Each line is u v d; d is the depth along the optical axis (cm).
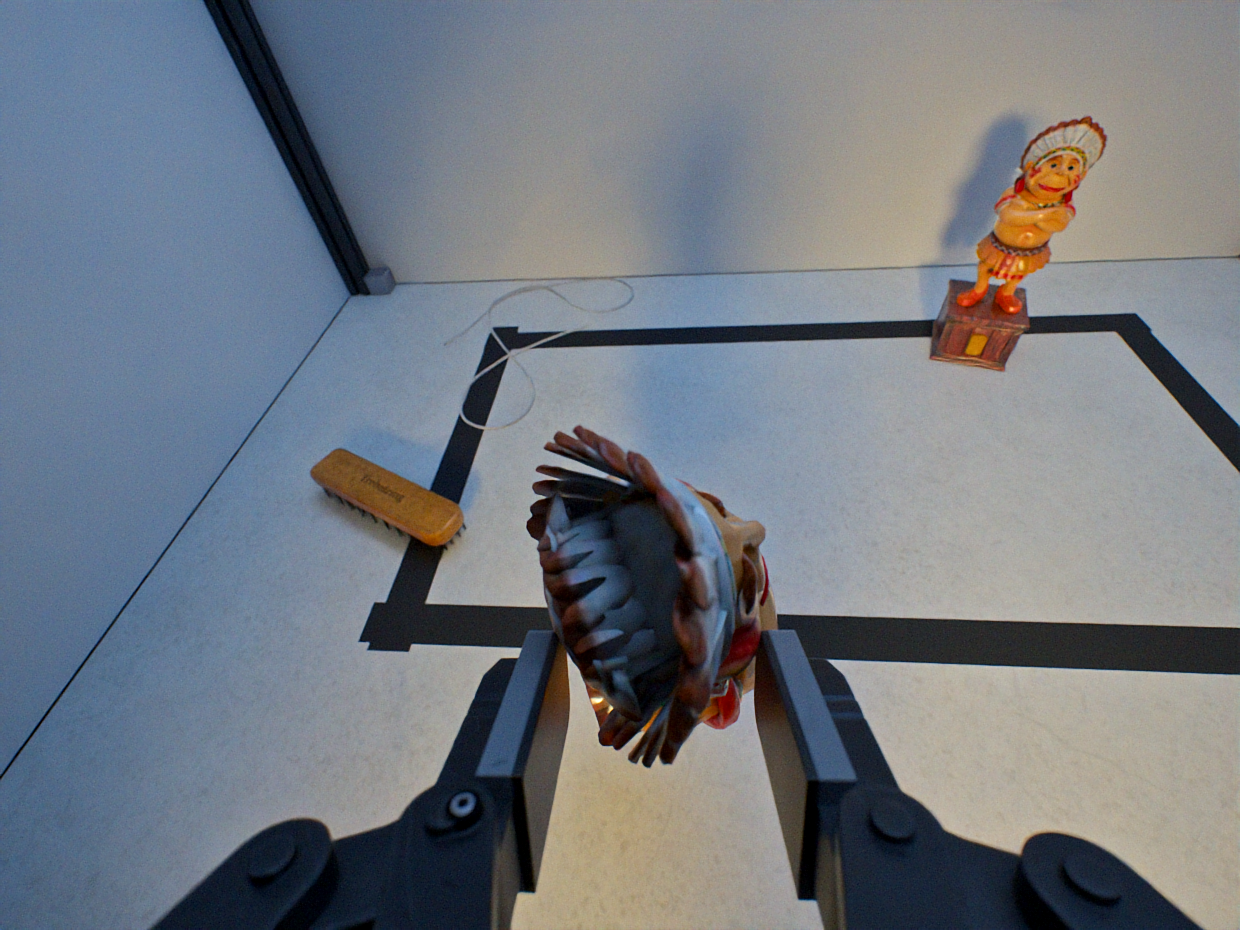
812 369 61.4
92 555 45.2
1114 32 54.2
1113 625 40.1
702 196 68.7
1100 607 41.1
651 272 76.8
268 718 40.4
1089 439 51.8
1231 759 34.2
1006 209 50.1
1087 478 48.9
